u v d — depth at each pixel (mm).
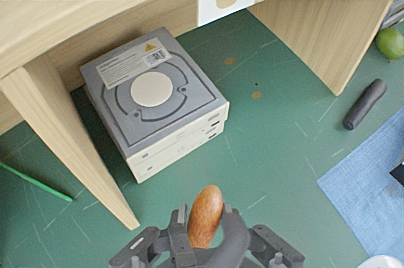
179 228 240
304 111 495
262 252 236
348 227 408
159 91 410
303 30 496
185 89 413
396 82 528
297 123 485
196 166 453
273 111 495
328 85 513
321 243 399
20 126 484
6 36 109
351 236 401
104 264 388
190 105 402
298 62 542
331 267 382
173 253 221
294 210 422
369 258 384
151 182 442
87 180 235
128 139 381
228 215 100
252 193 434
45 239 400
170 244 240
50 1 117
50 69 308
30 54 118
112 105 403
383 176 441
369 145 466
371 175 442
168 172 449
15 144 468
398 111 496
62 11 114
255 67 535
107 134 477
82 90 515
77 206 424
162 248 238
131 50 445
